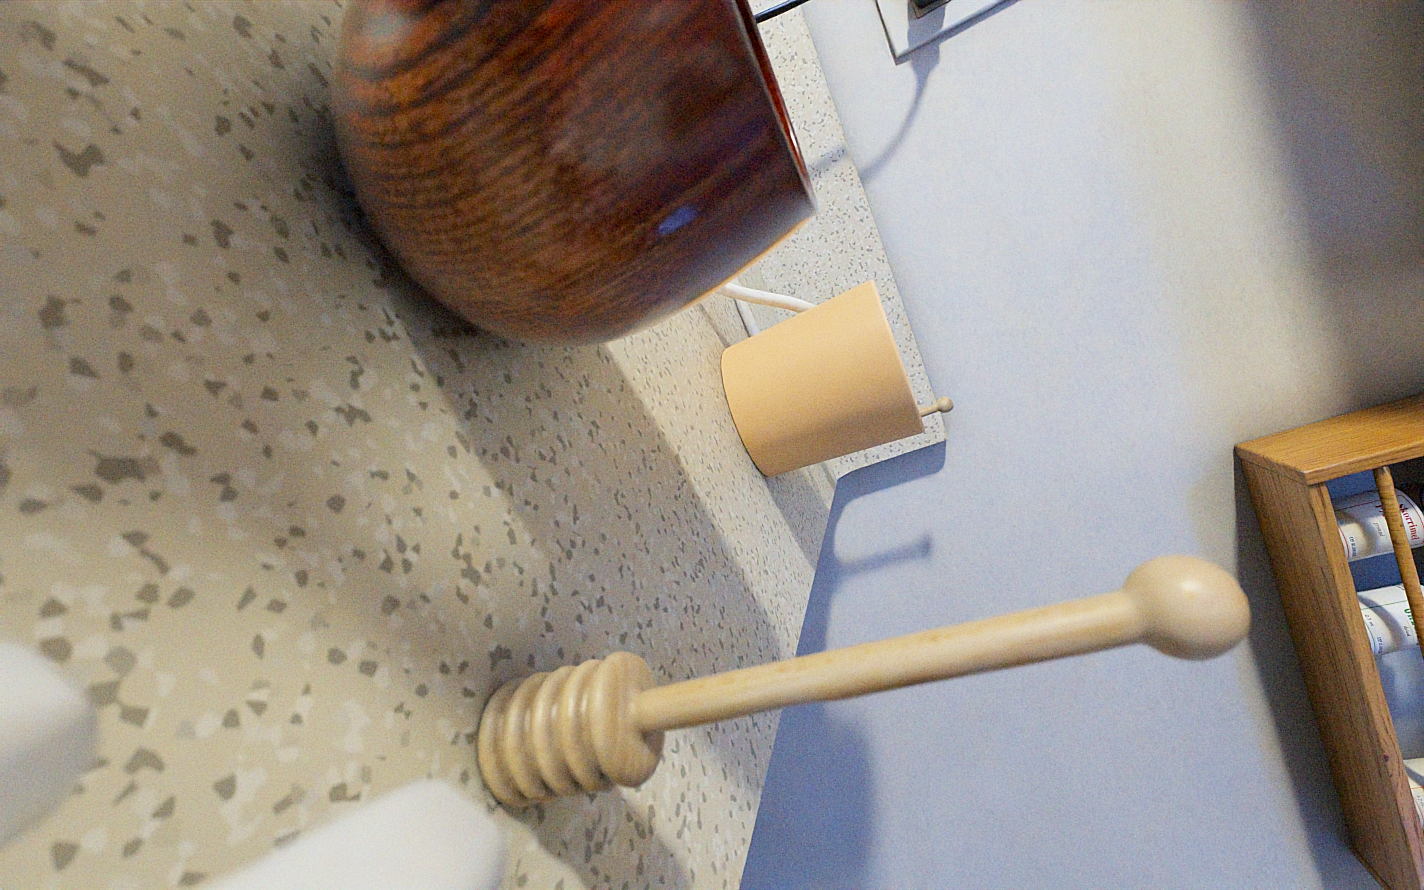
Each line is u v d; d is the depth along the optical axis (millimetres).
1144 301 482
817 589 605
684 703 93
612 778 91
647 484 188
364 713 84
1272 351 466
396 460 103
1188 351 481
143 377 72
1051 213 487
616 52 82
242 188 92
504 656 111
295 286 95
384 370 106
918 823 628
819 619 611
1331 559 413
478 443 123
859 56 500
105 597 63
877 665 83
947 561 565
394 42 87
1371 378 454
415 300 119
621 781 91
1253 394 475
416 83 87
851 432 288
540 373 152
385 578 93
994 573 556
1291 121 436
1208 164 454
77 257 70
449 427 117
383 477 99
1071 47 461
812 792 653
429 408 113
